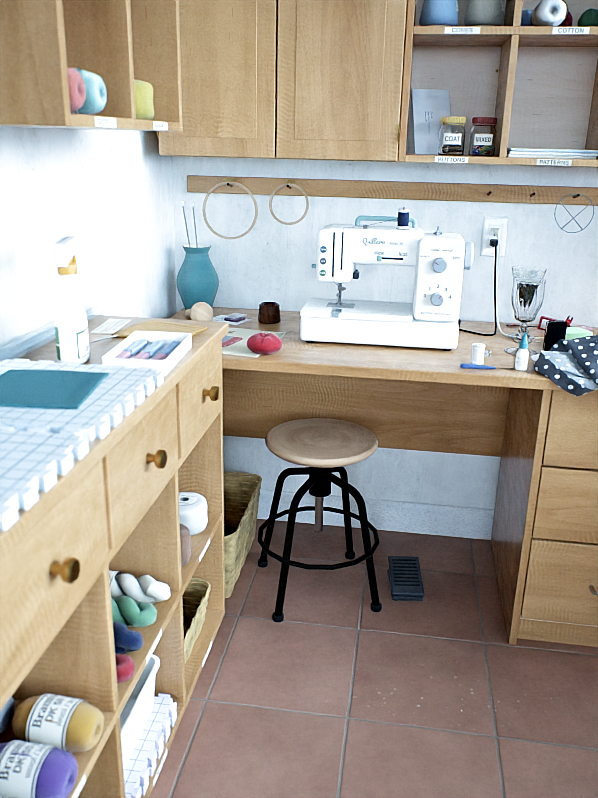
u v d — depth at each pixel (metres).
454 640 1.999
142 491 1.237
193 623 1.722
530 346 1.994
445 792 1.529
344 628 2.038
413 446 2.401
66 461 0.928
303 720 1.710
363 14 1.819
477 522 2.494
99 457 1.023
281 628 2.030
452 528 2.515
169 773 1.560
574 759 1.619
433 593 2.203
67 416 1.063
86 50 1.285
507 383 1.739
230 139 1.963
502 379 1.737
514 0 1.799
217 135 1.962
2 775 1.012
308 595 2.179
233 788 1.527
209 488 1.836
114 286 1.896
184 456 1.488
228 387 2.429
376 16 1.816
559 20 1.788
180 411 1.420
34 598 0.884
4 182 1.356
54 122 1.063
